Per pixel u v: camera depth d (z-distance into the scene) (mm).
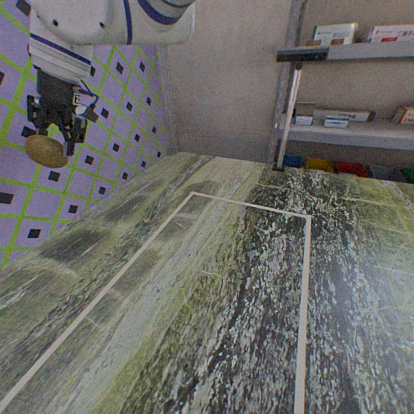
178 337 397
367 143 991
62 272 526
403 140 936
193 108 1652
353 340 386
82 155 684
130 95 815
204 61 1424
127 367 360
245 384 337
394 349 374
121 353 377
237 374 348
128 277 510
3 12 440
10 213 536
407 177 1178
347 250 564
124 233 641
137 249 586
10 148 507
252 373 349
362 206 725
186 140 1851
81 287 490
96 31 293
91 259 559
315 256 550
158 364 362
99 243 608
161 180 918
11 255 559
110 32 321
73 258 563
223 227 654
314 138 1062
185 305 449
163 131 1070
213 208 737
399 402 317
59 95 415
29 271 532
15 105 499
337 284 481
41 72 395
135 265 540
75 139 454
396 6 994
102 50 669
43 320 429
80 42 296
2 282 508
